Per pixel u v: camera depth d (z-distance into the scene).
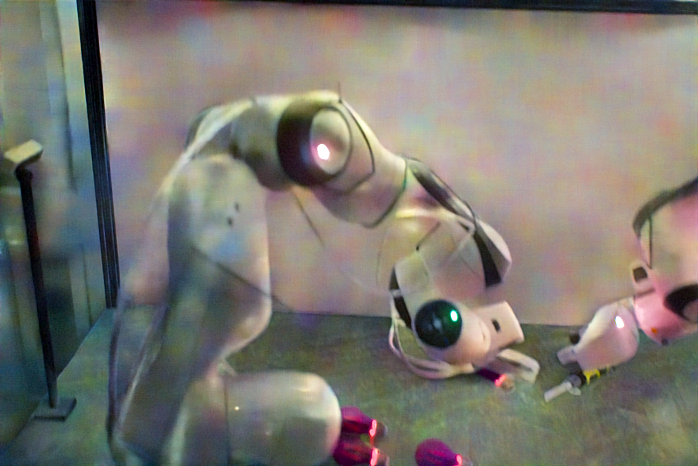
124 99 1.778
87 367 1.705
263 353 1.773
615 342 1.222
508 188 1.806
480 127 1.757
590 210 1.814
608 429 1.550
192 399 0.875
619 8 1.621
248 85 1.751
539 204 1.816
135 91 1.770
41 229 2.334
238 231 0.878
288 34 1.706
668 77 1.696
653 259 1.171
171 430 0.871
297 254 1.894
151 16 1.707
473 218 1.167
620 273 1.867
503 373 1.342
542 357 1.785
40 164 2.264
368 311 1.940
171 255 0.896
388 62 1.716
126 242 1.907
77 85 2.171
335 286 1.920
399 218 1.846
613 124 1.739
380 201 1.082
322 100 0.919
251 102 0.960
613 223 1.823
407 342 1.831
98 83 1.740
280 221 1.865
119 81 1.763
